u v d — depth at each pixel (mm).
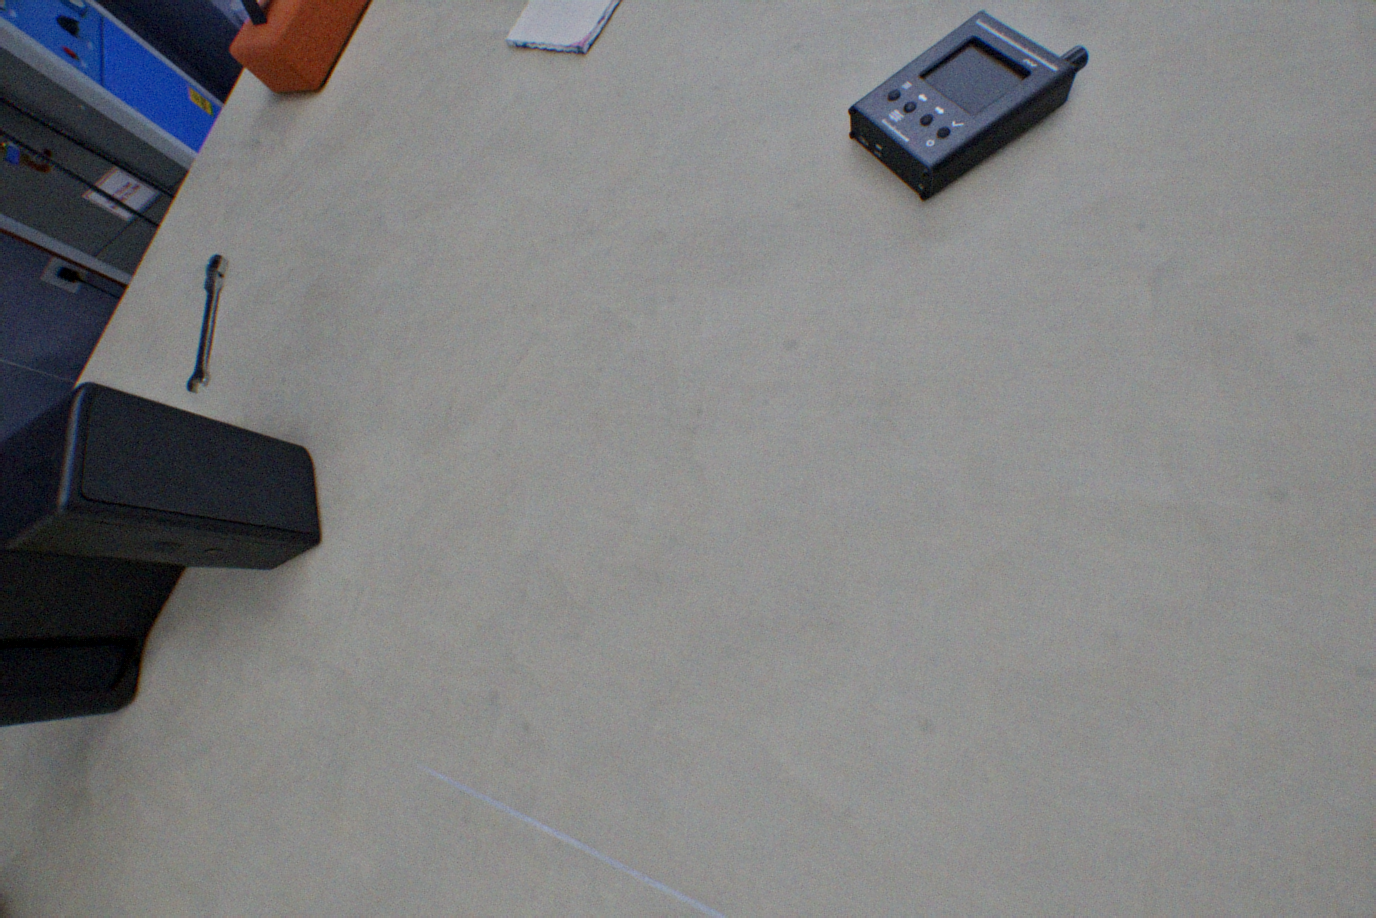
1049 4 356
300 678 408
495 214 487
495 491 396
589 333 409
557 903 298
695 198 412
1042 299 303
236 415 534
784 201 383
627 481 360
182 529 354
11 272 1597
